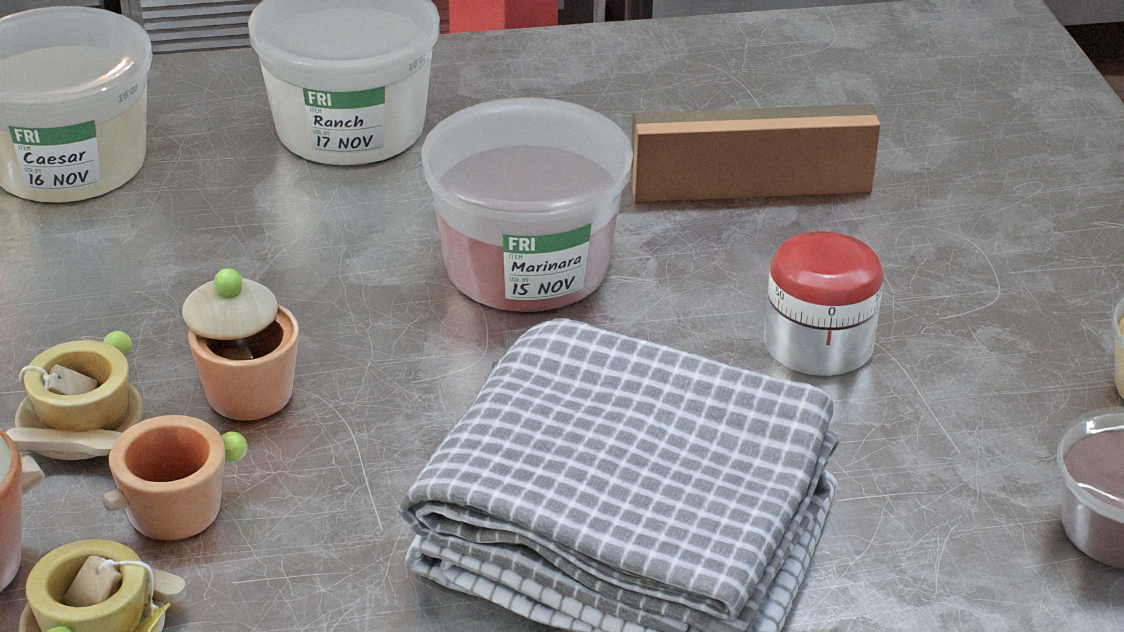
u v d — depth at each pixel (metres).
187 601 0.926
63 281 1.129
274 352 1.012
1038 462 1.014
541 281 1.092
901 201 1.208
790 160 1.194
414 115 1.233
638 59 1.345
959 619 0.923
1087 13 2.979
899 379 1.068
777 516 0.892
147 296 1.119
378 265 1.146
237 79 1.316
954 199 1.211
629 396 0.945
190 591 0.931
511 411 0.934
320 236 1.169
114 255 1.151
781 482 0.912
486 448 0.913
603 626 0.891
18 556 0.929
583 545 0.870
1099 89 1.322
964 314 1.116
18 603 0.923
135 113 1.189
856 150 1.194
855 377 1.068
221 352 1.029
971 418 1.042
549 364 0.965
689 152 1.184
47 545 0.955
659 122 1.183
